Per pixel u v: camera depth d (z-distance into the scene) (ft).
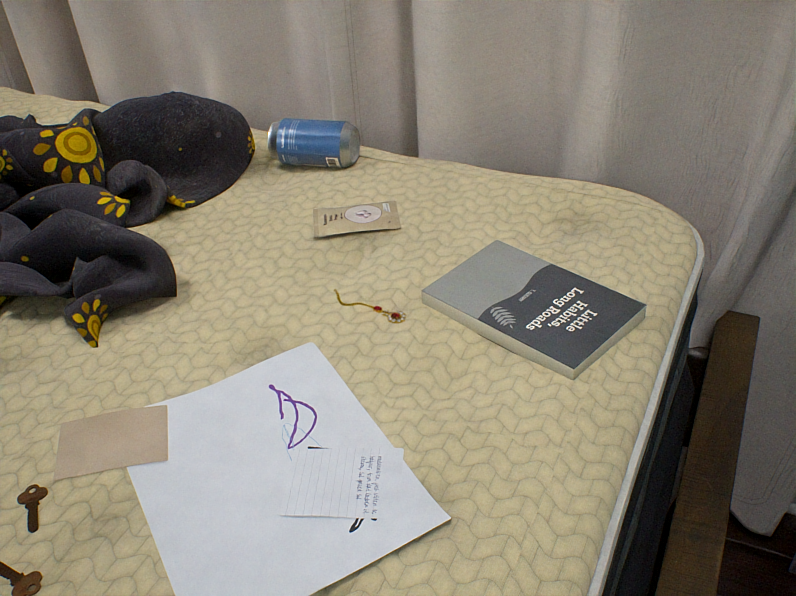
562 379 2.599
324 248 3.327
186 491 2.321
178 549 2.158
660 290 2.973
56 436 2.530
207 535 2.191
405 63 4.284
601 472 2.331
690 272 3.139
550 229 3.386
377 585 2.059
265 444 2.459
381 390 2.620
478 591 2.012
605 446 2.399
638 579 2.998
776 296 4.014
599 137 3.651
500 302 2.856
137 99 3.615
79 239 2.982
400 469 2.336
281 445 2.447
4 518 2.290
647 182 3.900
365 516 2.218
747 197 3.604
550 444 2.392
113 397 2.656
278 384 2.663
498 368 2.694
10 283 2.922
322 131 3.739
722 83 3.623
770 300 4.039
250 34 4.345
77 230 2.978
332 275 3.212
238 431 2.526
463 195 3.571
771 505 4.690
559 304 2.827
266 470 2.367
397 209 3.484
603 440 2.412
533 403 2.528
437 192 3.612
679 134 3.777
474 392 2.627
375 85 4.337
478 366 2.725
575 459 2.345
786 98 3.269
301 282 3.139
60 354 2.854
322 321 2.916
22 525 2.266
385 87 4.374
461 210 3.470
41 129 3.453
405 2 4.080
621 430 2.450
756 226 3.590
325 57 4.198
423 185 3.668
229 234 3.423
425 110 3.999
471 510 2.205
